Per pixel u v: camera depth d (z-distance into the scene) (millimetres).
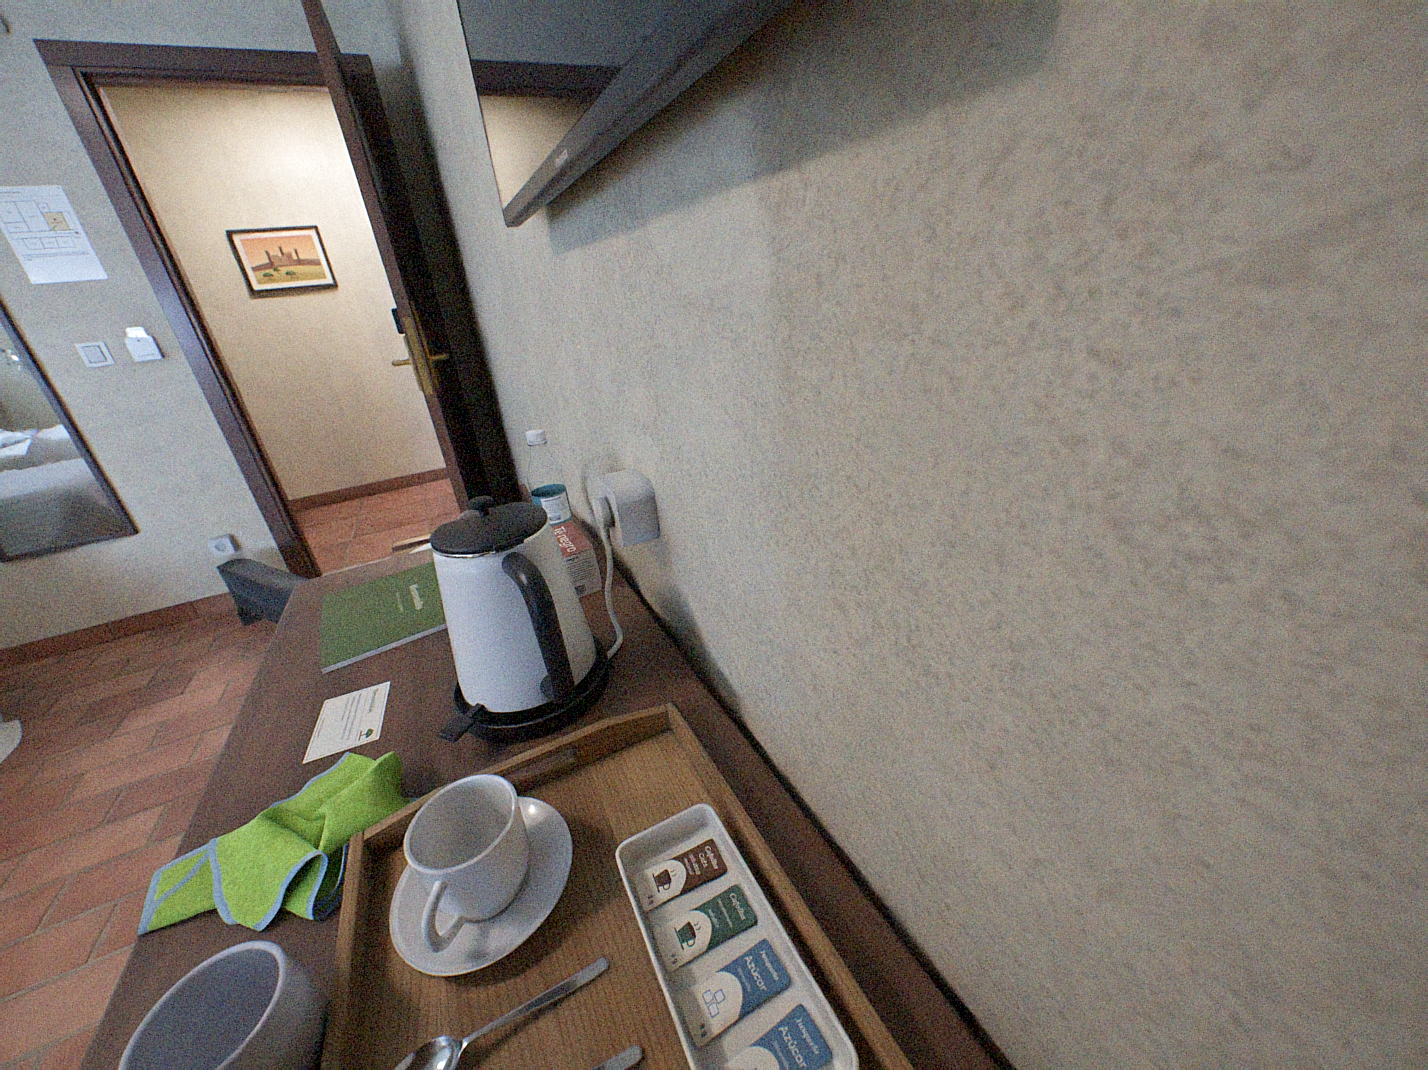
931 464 256
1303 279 134
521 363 1370
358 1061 332
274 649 781
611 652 681
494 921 392
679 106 372
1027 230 189
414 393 3811
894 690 329
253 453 2357
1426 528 127
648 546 747
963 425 234
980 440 228
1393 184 118
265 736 617
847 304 278
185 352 2141
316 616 856
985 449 227
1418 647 133
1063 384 192
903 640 309
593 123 364
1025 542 222
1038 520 214
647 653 685
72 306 1975
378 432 3796
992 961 314
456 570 517
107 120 1889
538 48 423
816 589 379
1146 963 224
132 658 2220
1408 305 121
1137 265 163
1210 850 189
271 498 2432
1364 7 115
